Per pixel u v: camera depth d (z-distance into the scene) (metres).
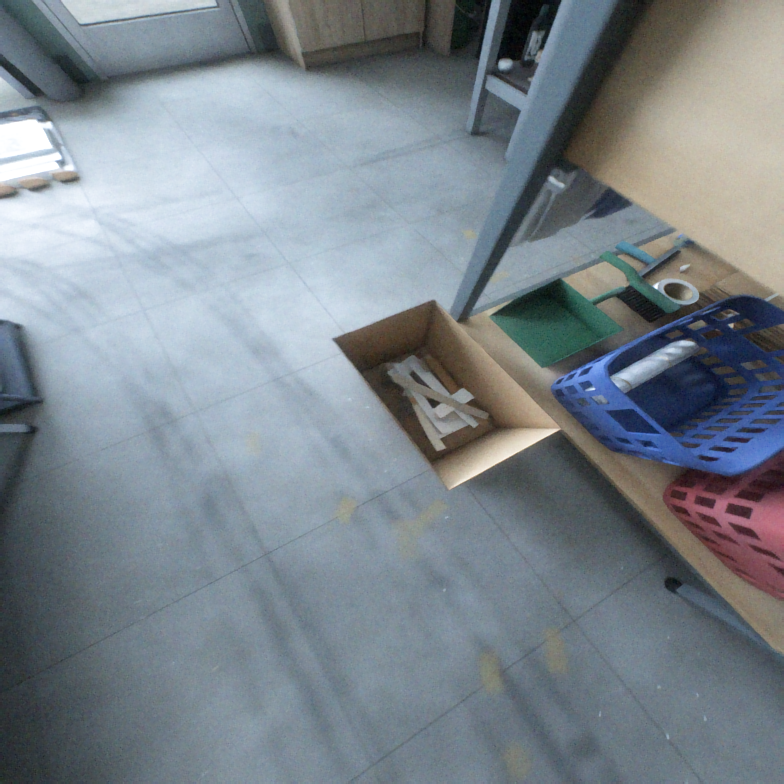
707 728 0.499
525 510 0.632
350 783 0.464
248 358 0.764
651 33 0.162
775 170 0.157
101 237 0.925
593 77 0.183
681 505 0.433
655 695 0.515
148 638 0.530
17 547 0.582
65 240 0.916
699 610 0.521
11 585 0.557
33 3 1.072
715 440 0.416
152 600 0.552
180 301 0.832
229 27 1.335
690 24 0.149
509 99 0.996
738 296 0.431
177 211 0.981
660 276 0.661
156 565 0.575
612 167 0.219
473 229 0.980
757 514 0.339
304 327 0.807
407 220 0.990
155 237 0.930
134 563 0.576
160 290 0.846
